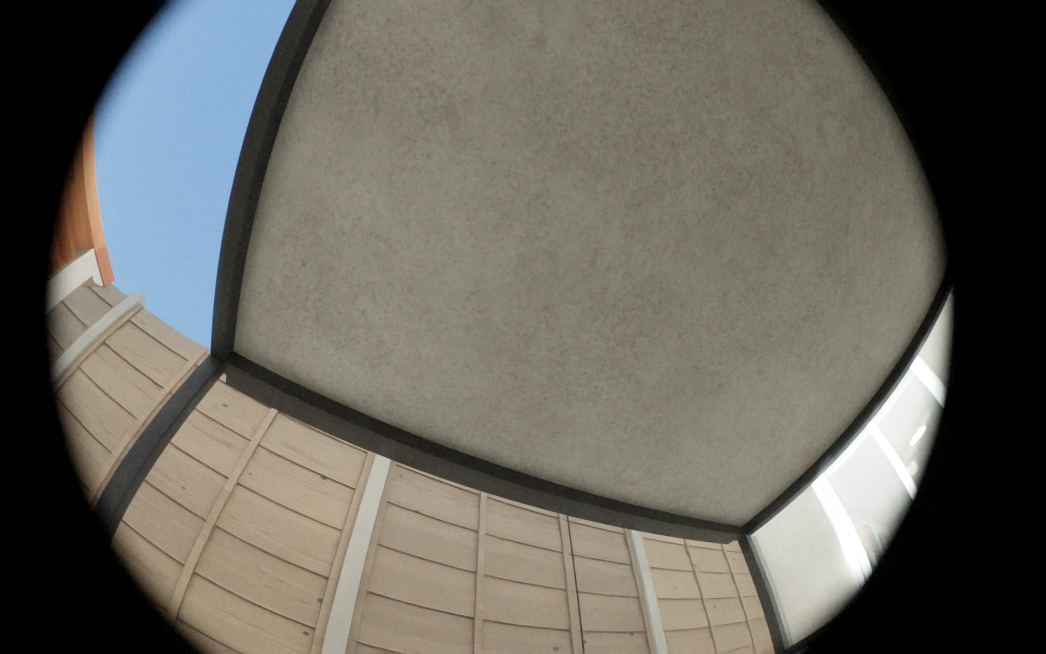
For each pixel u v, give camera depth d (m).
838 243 0.598
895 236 0.577
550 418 0.797
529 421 0.801
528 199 0.585
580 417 0.796
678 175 0.560
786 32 0.421
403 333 0.700
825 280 0.638
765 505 1.026
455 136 0.539
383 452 0.815
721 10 0.423
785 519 2.783
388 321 0.688
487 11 0.450
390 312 0.679
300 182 0.566
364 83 0.498
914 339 0.706
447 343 0.709
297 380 0.759
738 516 1.042
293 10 0.401
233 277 0.604
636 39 0.463
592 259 0.630
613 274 0.643
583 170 0.562
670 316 0.680
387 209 0.592
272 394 0.729
